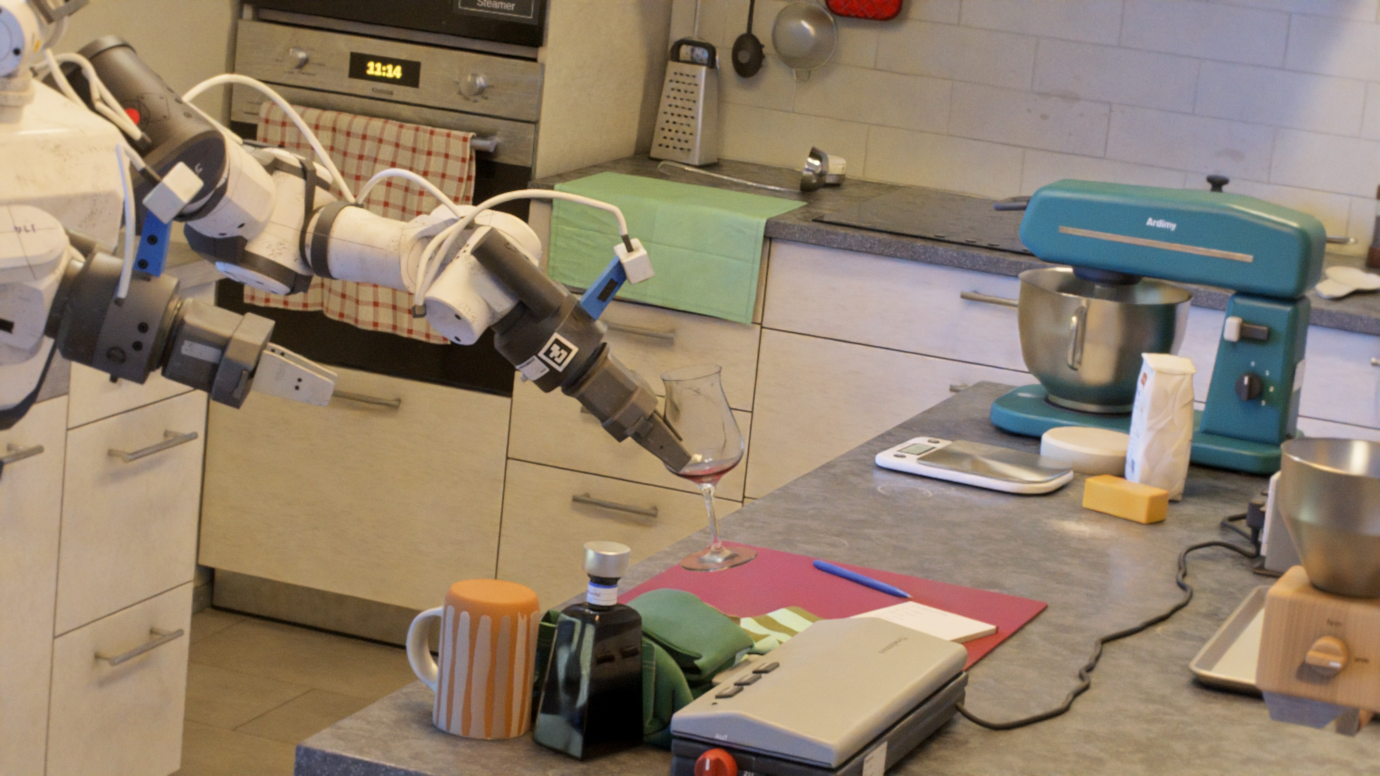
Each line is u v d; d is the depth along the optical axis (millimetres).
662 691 3042
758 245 5993
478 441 6277
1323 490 2754
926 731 3128
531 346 3344
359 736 3008
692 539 3787
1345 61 6201
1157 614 3671
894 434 4407
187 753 5771
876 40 6511
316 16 6311
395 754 2970
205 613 6579
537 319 3334
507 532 6284
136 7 6023
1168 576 3834
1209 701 3371
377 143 6180
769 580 3634
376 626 6492
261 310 6396
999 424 4470
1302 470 2769
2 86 3010
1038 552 3882
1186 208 4384
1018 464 4216
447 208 3405
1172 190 4465
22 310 2711
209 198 3323
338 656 6394
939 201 6354
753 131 6627
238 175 3356
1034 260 5843
